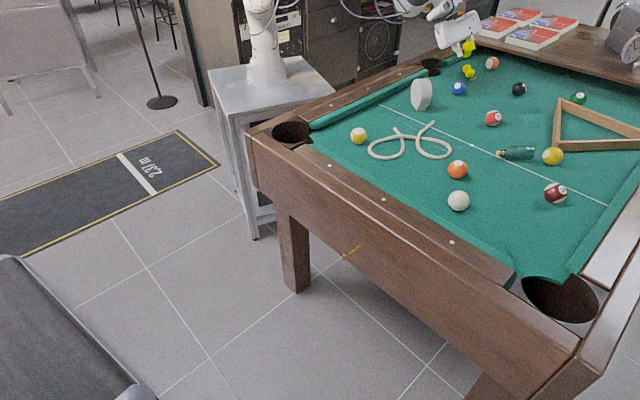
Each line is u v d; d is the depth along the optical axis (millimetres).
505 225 852
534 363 651
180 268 1732
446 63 1510
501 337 683
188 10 2461
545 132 1155
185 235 1891
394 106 1293
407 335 1471
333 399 1294
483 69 1530
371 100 1268
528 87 1398
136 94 3122
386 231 796
